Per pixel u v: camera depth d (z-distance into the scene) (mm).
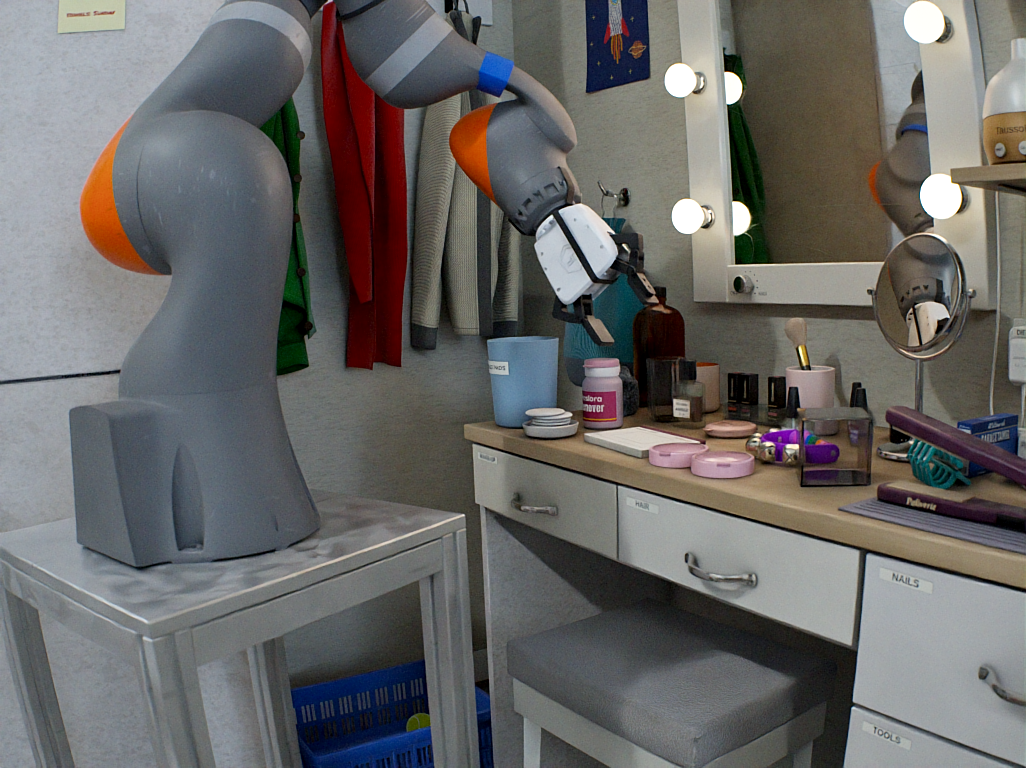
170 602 682
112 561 788
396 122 1846
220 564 788
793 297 1371
